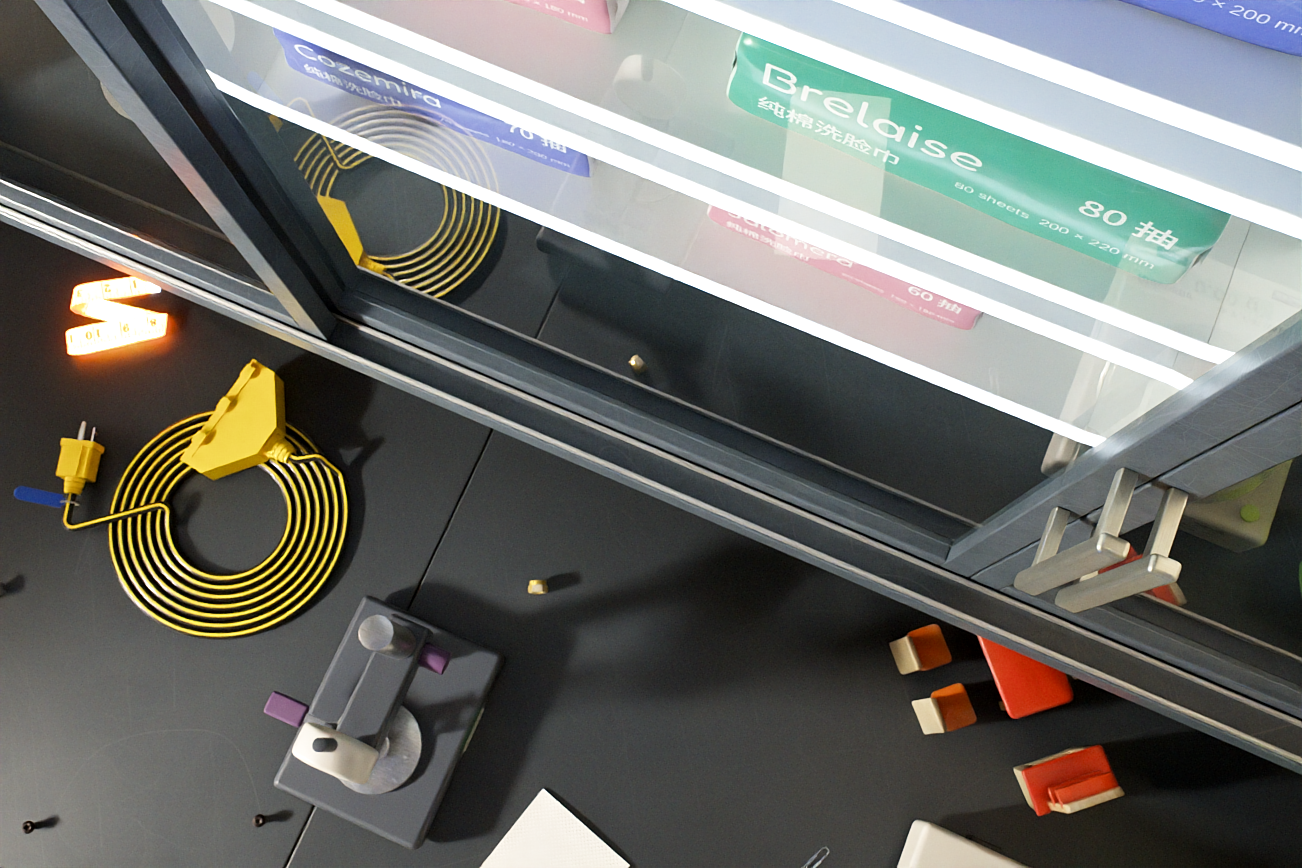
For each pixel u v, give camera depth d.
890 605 1.226
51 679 1.214
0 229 1.321
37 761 1.197
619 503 1.251
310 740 1.001
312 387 1.280
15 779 1.193
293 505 1.245
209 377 1.283
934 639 1.183
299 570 1.229
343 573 1.236
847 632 1.220
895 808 1.183
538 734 1.199
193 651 1.219
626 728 1.200
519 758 1.194
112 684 1.213
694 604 1.227
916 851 1.117
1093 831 1.178
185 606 1.222
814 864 1.172
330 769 0.992
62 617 1.228
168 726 1.203
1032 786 1.134
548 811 1.181
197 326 1.296
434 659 1.088
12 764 1.196
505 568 1.236
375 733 1.069
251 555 1.240
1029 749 1.195
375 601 1.198
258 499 1.253
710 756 1.194
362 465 1.261
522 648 1.218
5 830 1.183
